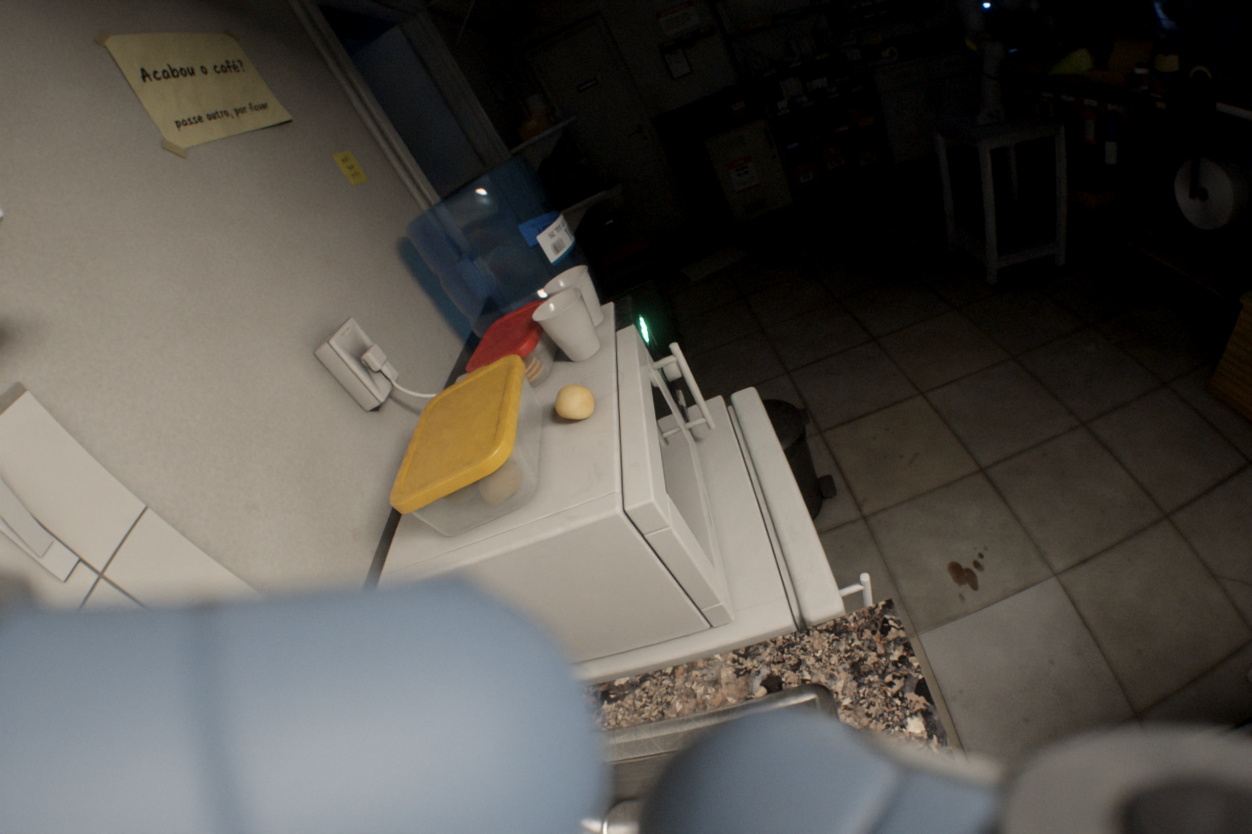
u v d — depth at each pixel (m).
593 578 0.467
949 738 0.949
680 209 3.980
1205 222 1.055
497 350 0.616
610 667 0.589
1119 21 2.393
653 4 2.779
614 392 0.539
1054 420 1.382
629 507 0.404
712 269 3.327
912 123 3.058
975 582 1.185
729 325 2.691
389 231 0.841
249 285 0.487
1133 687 0.778
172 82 0.368
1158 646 0.797
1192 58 1.798
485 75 1.953
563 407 0.505
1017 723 0.888
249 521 0.412
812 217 3.327
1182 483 0.996
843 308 2.357
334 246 0.670
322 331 0.603
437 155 1.742
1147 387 1.251
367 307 0.719
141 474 0.307
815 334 2.301
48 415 0.224
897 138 3.148
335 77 0.757
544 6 2.725
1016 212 1.905
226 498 0.393
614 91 3.271
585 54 3.052
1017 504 1.269
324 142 0.692
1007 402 1.529
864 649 0.437
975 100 2.882
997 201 2.499
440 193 1.852
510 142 1.961
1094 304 1.610
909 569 1.312
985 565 1.202
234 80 0.480
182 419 0.364
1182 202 1.127
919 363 1.862
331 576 0.494
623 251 2.907
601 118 3.411
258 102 0.531
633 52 3.026
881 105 2.987
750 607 0.570
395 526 0.631
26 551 0.183
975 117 1.594
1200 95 0.839
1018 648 1.007
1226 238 1.174
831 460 1.729
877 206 3.057
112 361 0.296
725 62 3.106
